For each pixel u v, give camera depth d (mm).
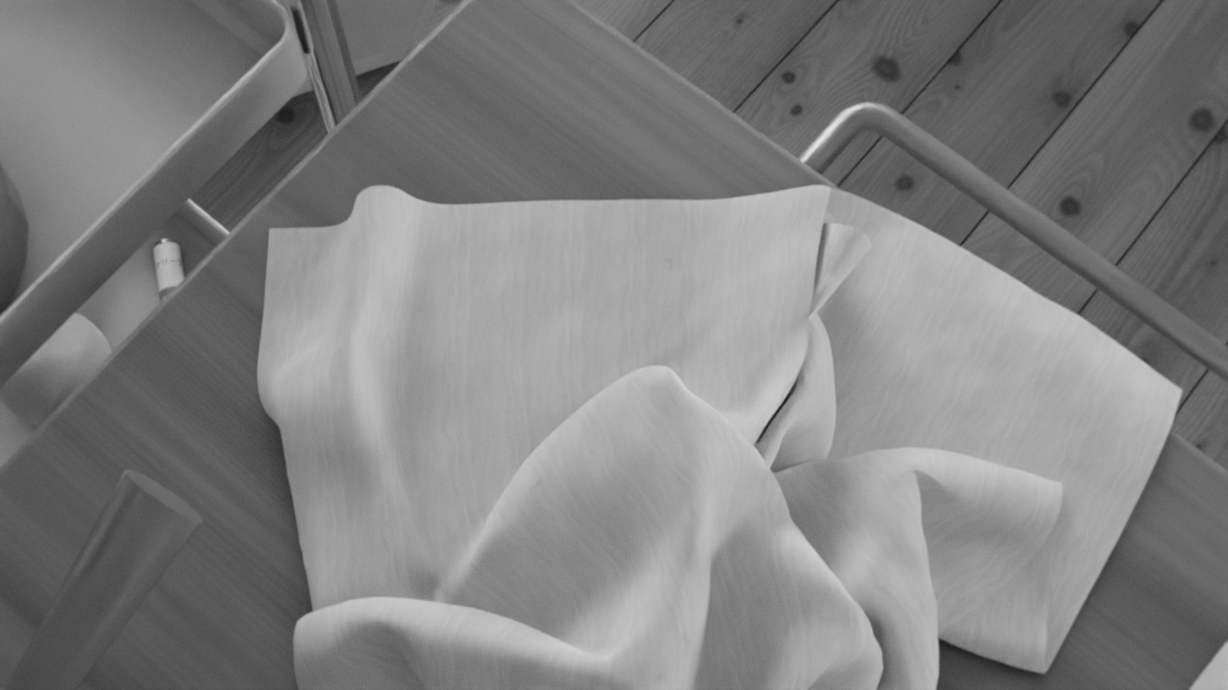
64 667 511
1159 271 1491
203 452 591
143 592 516
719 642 540
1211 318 1474
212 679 562
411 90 642
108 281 1037
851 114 642
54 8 718
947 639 556
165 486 587
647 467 531
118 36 711
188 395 599
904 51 1579
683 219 617
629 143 631
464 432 590
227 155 683
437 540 576
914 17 1592
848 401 591
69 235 677
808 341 576
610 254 614
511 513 557
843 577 541
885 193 1525
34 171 688
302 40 691
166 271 1022
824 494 567
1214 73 1564
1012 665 553
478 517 579
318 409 574
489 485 583
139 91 701
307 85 1471
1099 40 1579
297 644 556
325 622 548
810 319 584
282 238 619
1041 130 1545
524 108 638
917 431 586
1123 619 561
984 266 611
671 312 604
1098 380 592
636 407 540
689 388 593
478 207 622
